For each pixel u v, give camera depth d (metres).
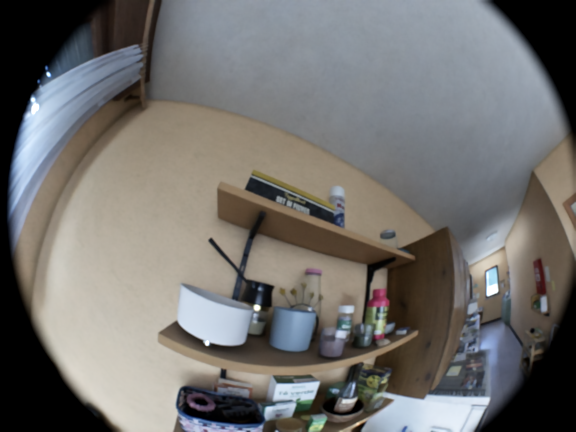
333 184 0.725
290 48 0.366
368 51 0.306
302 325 0.238
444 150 0.562
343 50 0.338
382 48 0.265
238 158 0.567
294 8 0.159
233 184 0.511
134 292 0.203
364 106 0.562
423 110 0.444
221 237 0.421
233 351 0.148
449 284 0.298
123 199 0.280
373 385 0.185
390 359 0.322
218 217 0.428
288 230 0.414
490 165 0.371
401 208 0.971
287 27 0.261
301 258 0.498
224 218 0.425
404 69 0.311
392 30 0.152
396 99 0.467
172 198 0.391
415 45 0.164
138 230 0.290
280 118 0.709
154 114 0.456
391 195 0.971
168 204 0.377
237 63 0.428
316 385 0.210
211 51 0.332
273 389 0.187
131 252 0.249
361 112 0.594
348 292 0.508
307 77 0.495
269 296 0.332
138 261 0.255
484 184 0.528
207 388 0.143
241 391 0.155
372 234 0.696
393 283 0.571
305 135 0.782
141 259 0.264
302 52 0.381
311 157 0.749
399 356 0.298
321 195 0.659
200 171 0.474
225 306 0.166
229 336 0.152
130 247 0.253
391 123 0.589
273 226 0.409
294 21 0.229
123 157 0.309
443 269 0.355
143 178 0.351
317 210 0.409
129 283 0.204
